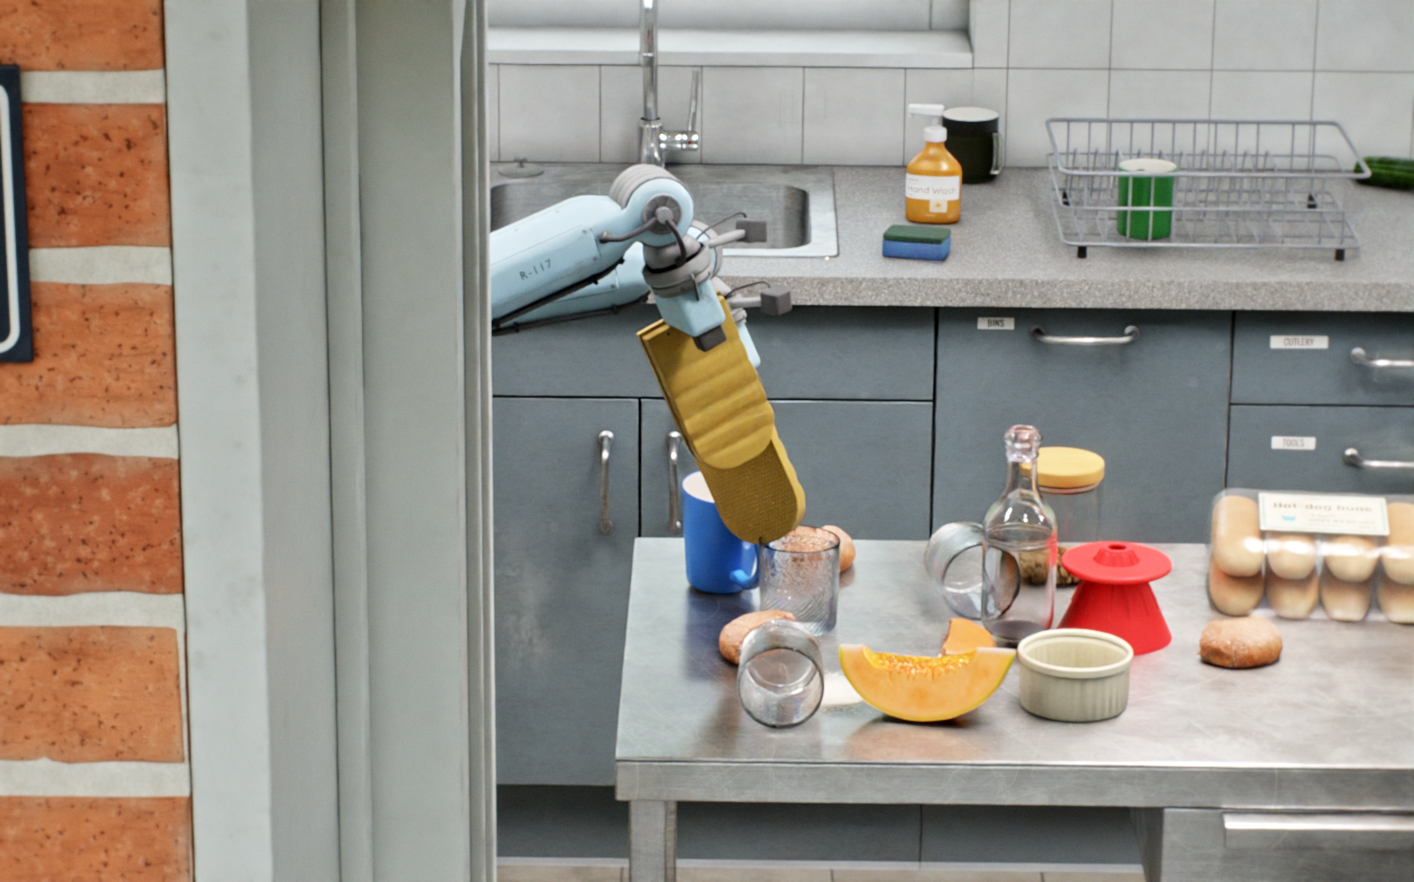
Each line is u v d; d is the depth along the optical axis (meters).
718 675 3.856
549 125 5.788
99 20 1.379
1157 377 5.298
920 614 4.024
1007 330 5.280
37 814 1.473
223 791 1.469
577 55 5.751
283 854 1.510
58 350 1.418
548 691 5.449
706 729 3.722
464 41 2.553
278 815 1.492
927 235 5.301
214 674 1.454
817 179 5.713
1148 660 3.904
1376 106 5.765
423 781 1.797
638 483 5.354
